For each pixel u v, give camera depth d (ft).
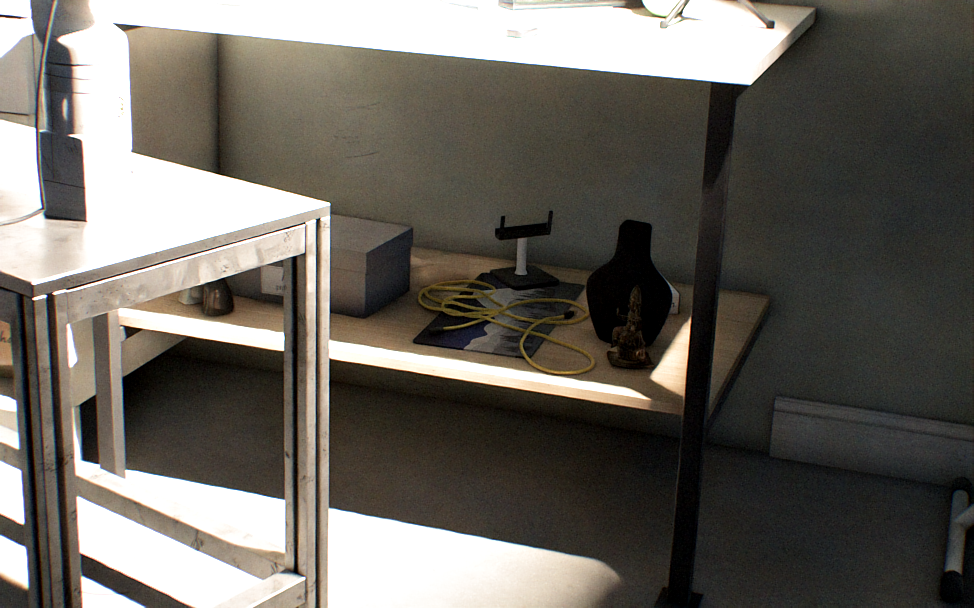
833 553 7.648
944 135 7.963
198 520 6.711
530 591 7.156
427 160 8.918
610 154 8.559
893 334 8.360
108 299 5.085
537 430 8.956
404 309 7.985
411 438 8.769
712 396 7.011
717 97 6.313
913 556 7.654
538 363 7.319
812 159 8.215
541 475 8.371
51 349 4.958
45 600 5.195
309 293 5.888
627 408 8.988
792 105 8.163
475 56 6.484
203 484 8.085
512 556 7.474
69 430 5.067
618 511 7.992
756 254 8.467
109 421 7.777
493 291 8.253
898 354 8.384
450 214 8.974
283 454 8.487
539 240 8.847
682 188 8.488
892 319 8.337
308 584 6.289
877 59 7.955
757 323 8.106
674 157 8.450
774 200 8.346
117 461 7.860
